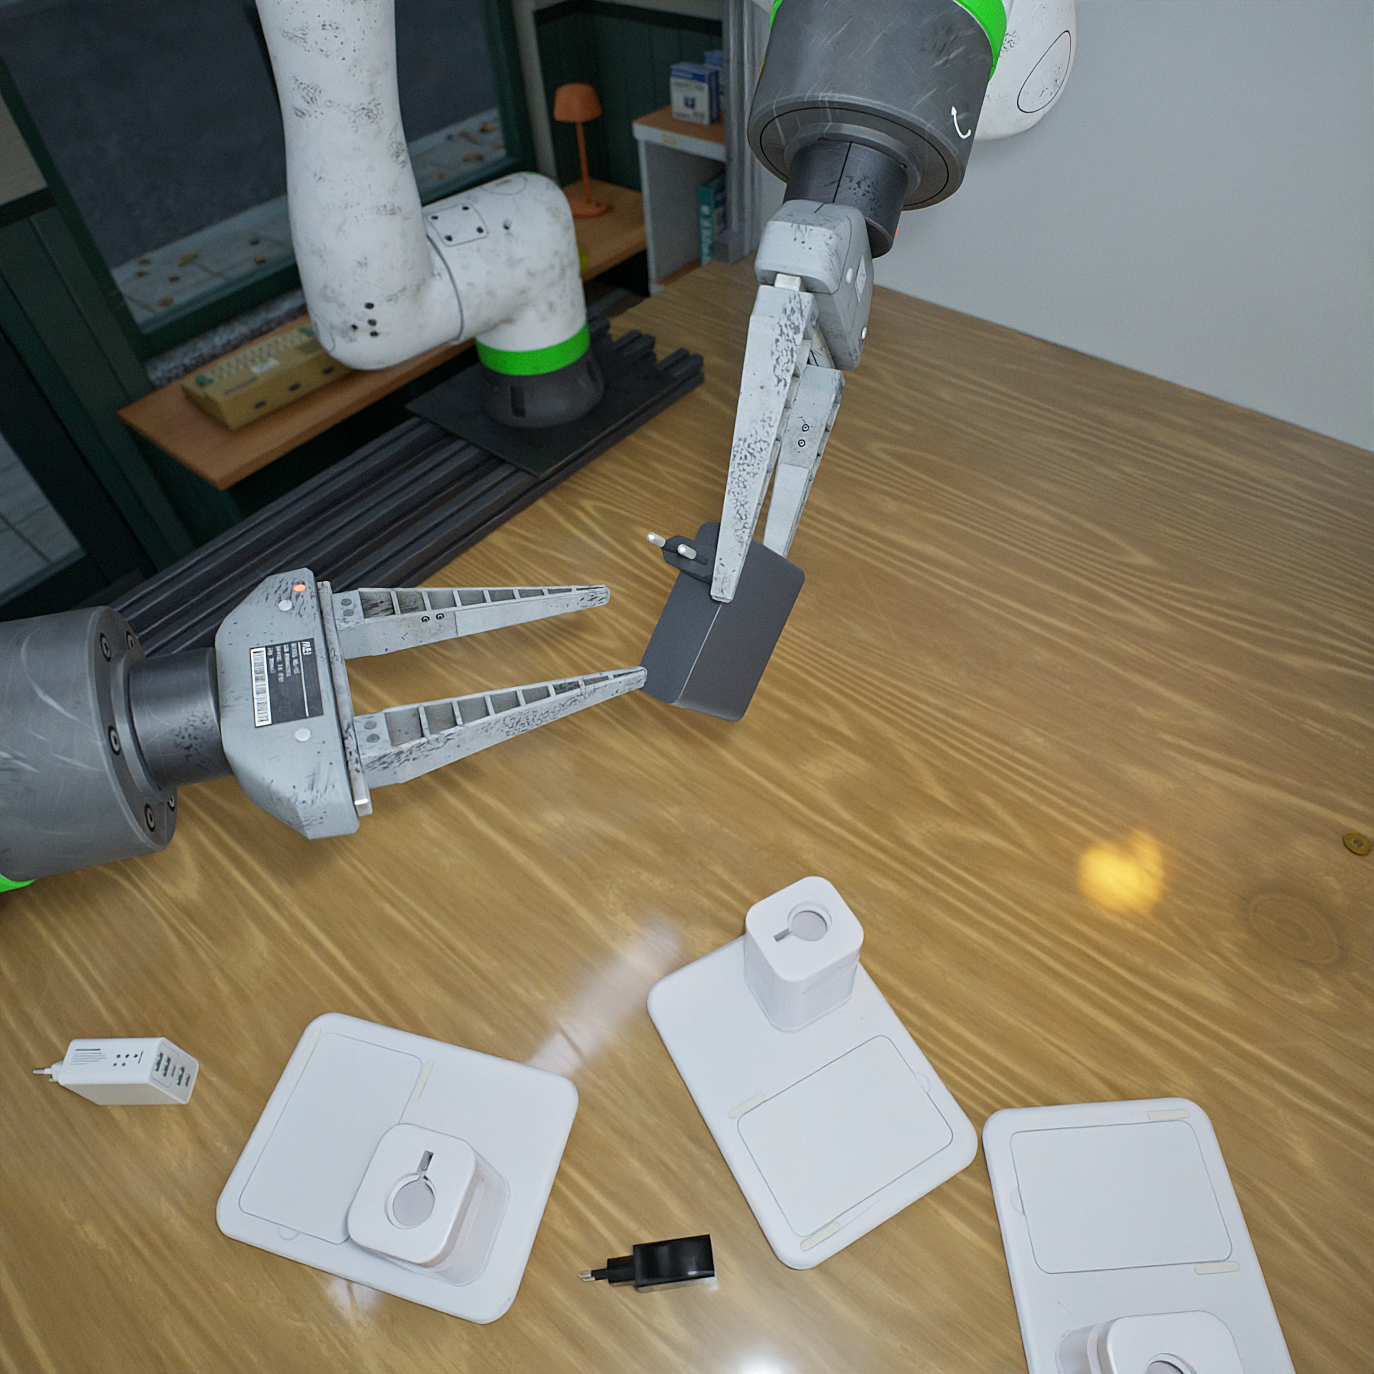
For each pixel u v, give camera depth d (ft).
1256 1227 1.879
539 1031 2.225
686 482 3.580
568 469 3.597
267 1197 1.939
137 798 1.103
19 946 2.420
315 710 1.156
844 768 2.685
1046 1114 1.984
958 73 1.192
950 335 4.209
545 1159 1.971
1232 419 3.713
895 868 2.469
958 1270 1.862
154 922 2.453
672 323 4.379
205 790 2.730
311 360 6.061
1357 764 2.611
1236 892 2.375
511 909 2.439
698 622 1.353
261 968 2.357
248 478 7.187
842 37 1.164
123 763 1.077
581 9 7.489
